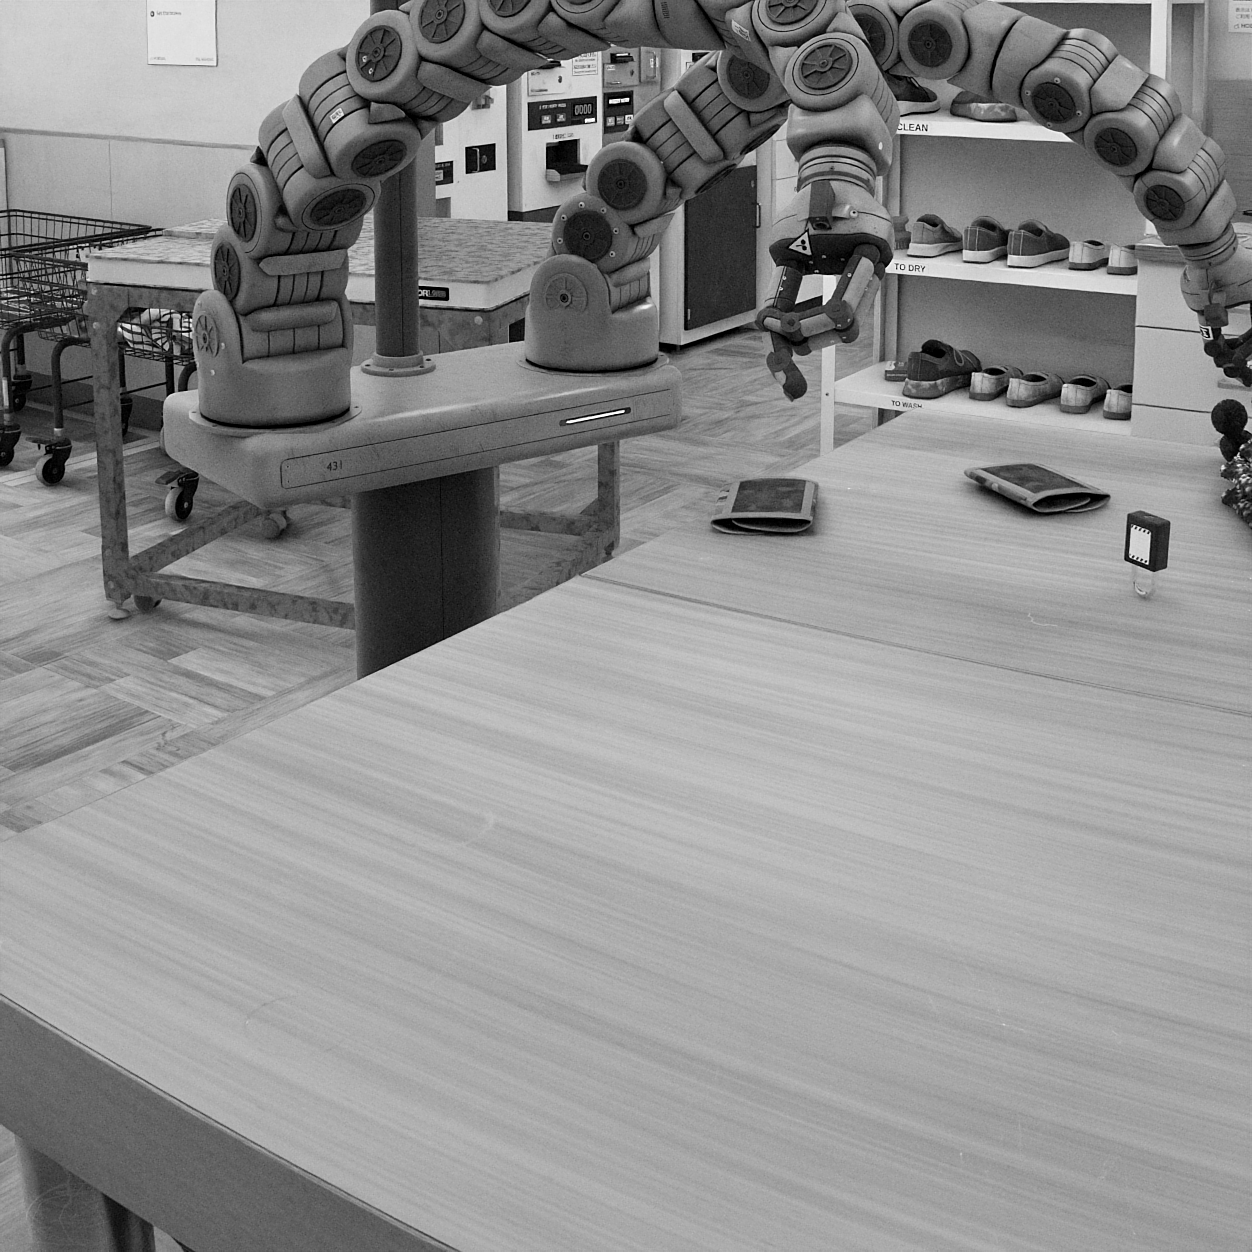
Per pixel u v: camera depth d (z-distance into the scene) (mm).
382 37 1567
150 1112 763
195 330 1758
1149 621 1368
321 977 866
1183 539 1576
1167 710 1188
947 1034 803
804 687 1260
